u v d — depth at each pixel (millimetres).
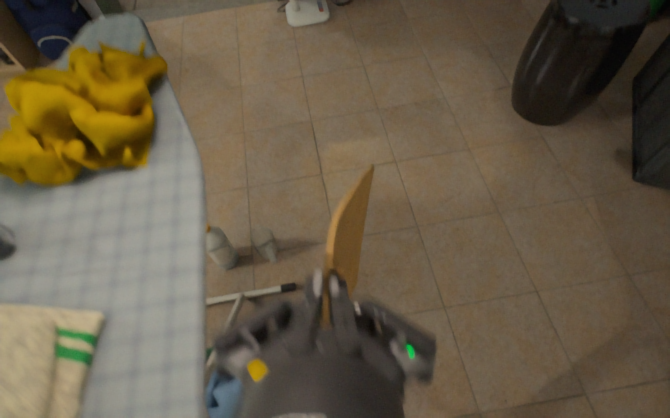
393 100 1691
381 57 1847
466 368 1107
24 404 306
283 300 240
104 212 440
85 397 337
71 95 446
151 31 2112
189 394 332
